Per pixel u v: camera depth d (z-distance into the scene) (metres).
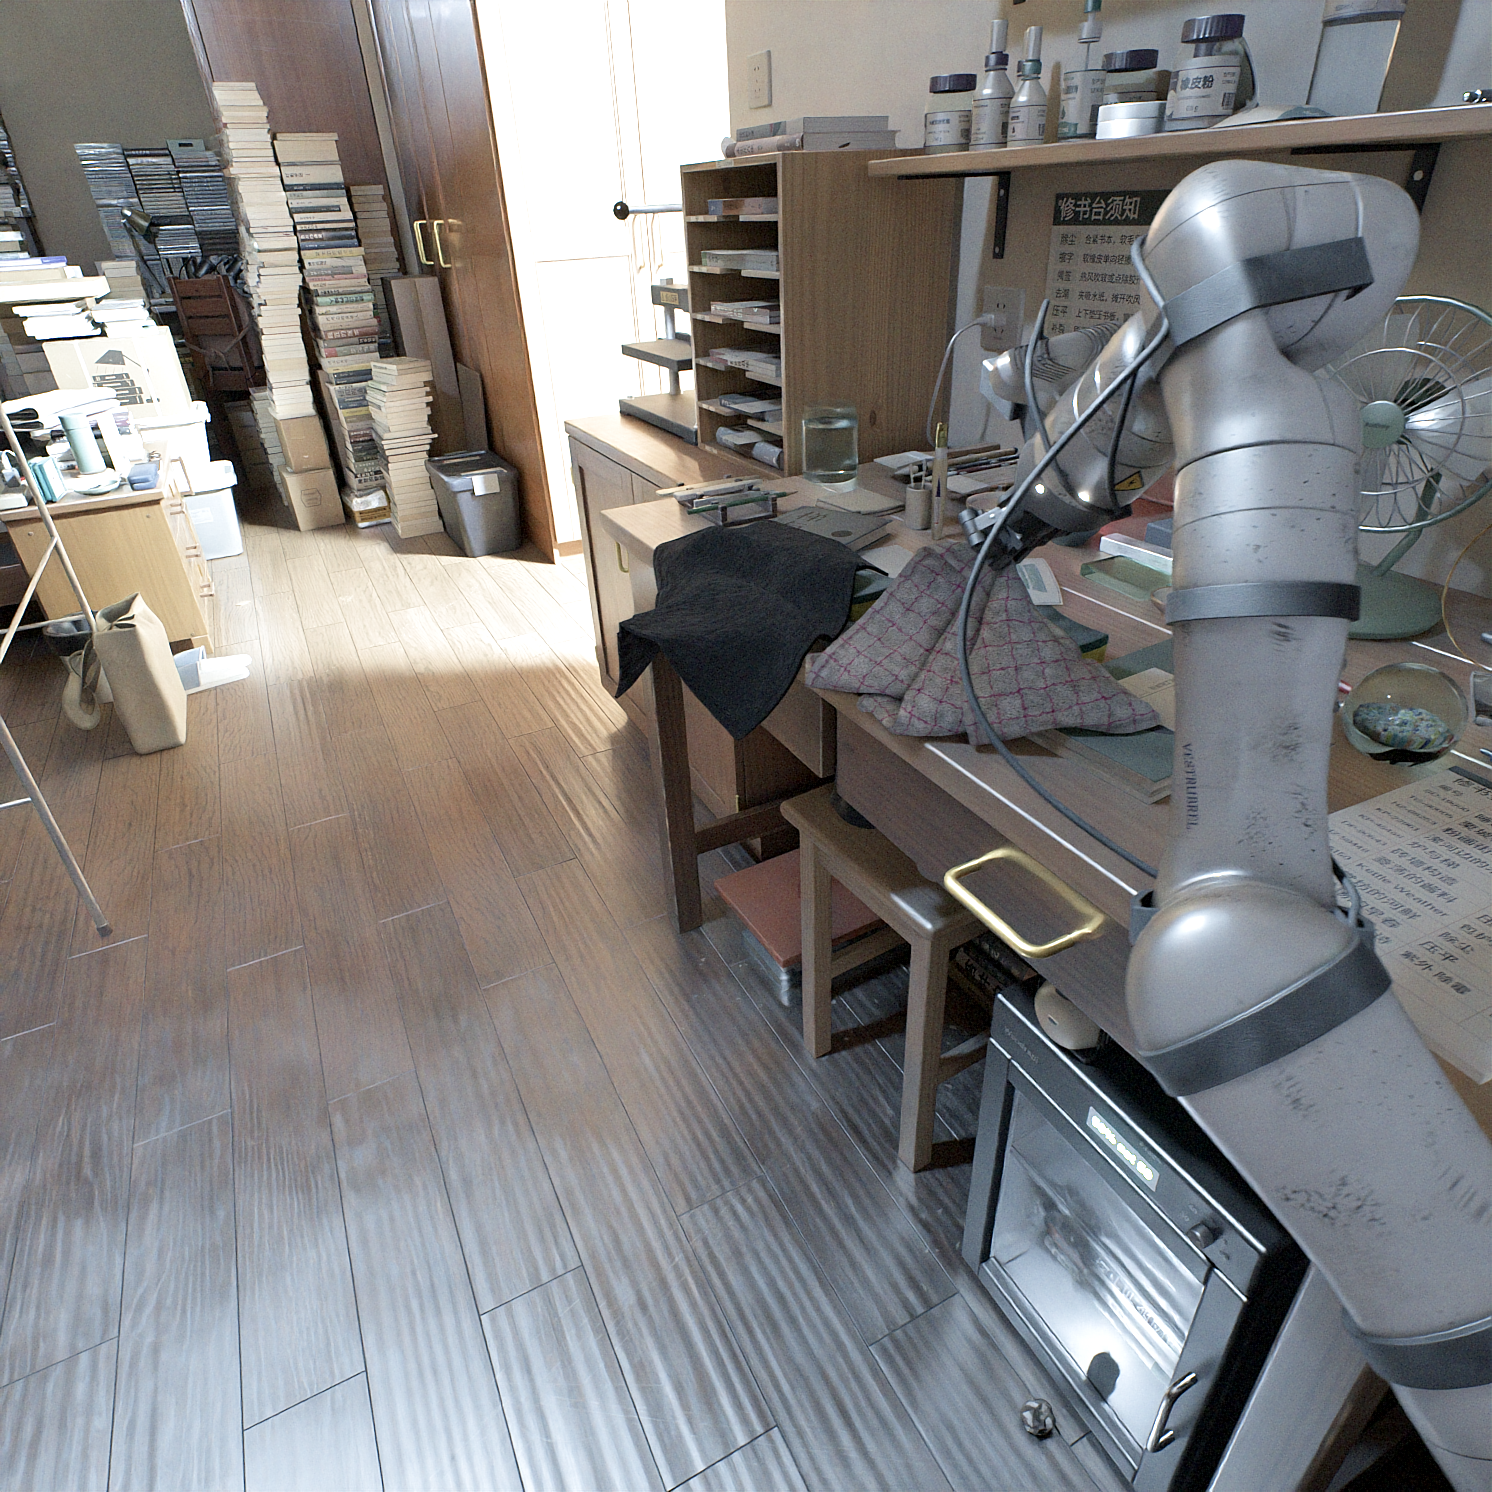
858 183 1.332
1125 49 1.121
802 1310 1.090
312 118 3.848
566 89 2.753
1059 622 0.850
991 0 1.277
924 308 1.468
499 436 3.649
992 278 1.412
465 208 3.198
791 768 1.744
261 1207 1.233
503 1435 0.992
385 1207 1.226
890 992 1.516
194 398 5.250
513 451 3.516
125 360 3.247
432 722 2.388
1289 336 0.400
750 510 1.265
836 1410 0.998
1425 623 0.847
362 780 2.157
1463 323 0.888
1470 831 0.593
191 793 2.140
